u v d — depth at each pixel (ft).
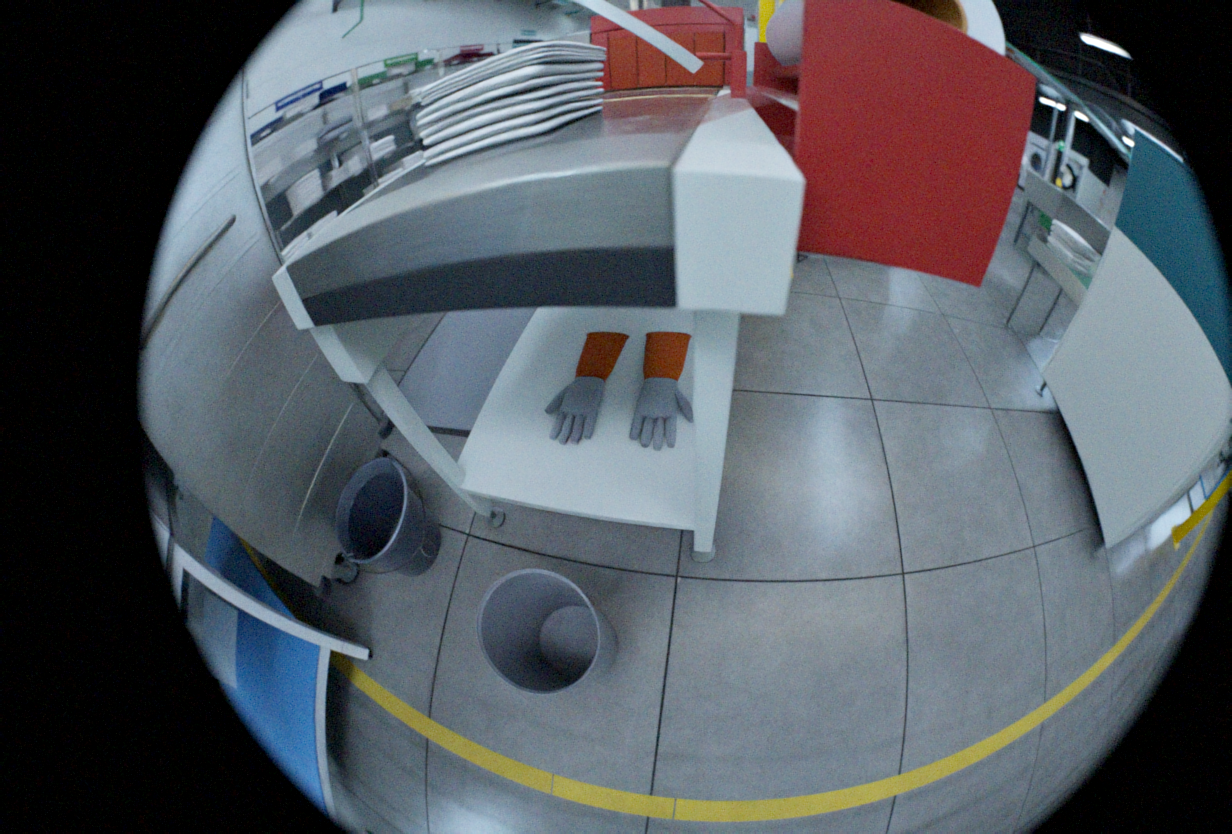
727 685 2.098
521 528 2.924
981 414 3.647
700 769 1.612
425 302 0.897
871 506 3.019
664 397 2.800
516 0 9.088
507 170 0.705
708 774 1.578
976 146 0.578
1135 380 1.675
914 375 4.084
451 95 0.905
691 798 1.421
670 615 2.486
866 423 3.631
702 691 2.071
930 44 0.408
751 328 4.614
